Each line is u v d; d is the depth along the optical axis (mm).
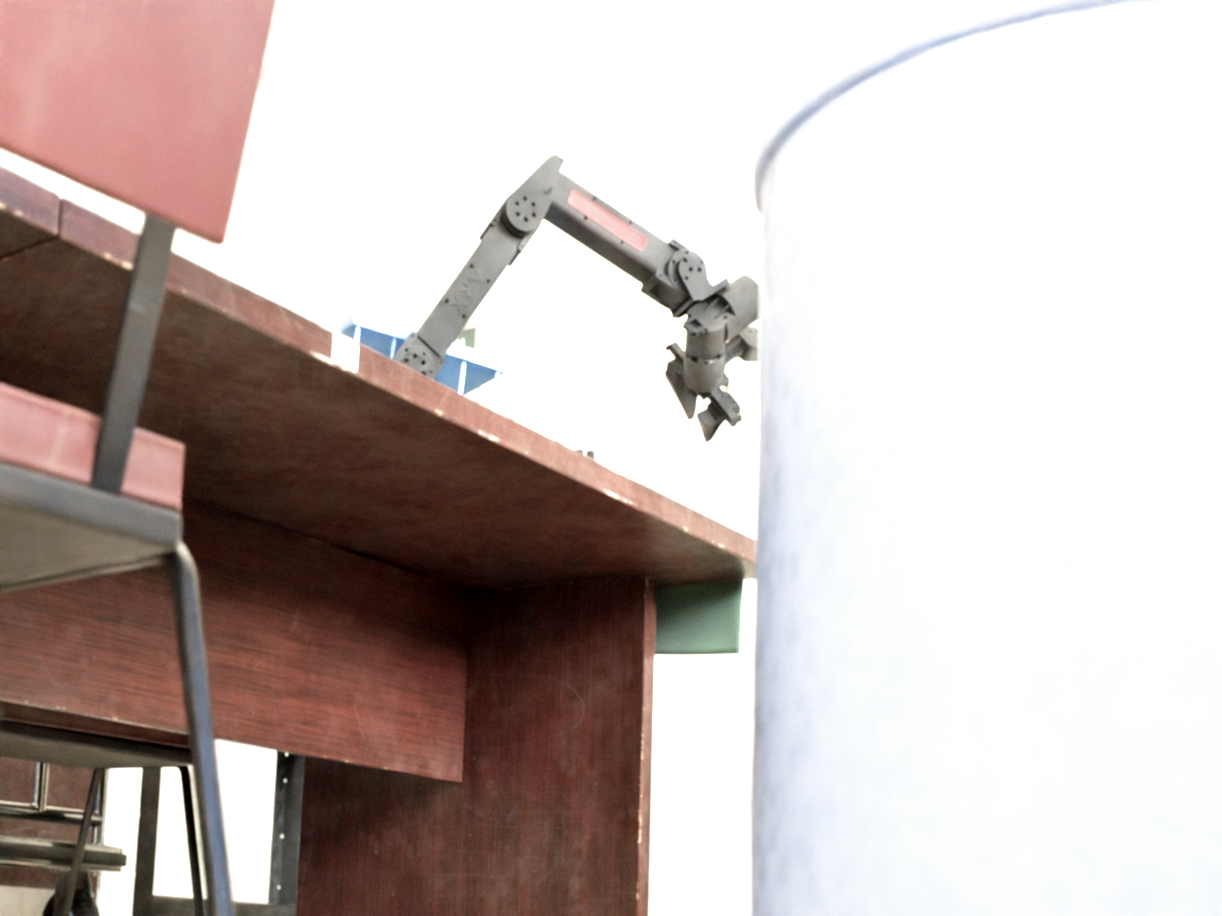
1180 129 923
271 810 5385
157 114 1011
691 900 4260
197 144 1035
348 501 2202
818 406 1057
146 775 3433
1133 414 906
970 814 921
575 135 4906
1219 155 916
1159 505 895
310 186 5701
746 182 4464
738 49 4545
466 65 5263
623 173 4760
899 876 950
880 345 1011
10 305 1553
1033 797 901
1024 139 959
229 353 1641
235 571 2301
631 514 2155
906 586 972
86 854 3476
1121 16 943
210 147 1042
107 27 976
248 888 5406
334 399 1764
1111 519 903
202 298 1510
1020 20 971
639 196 4708
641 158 4723
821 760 1017
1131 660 887
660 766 4383
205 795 1037
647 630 2497
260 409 1820
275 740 2346
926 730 948
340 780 2886
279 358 1645
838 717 1006
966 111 985
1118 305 919
